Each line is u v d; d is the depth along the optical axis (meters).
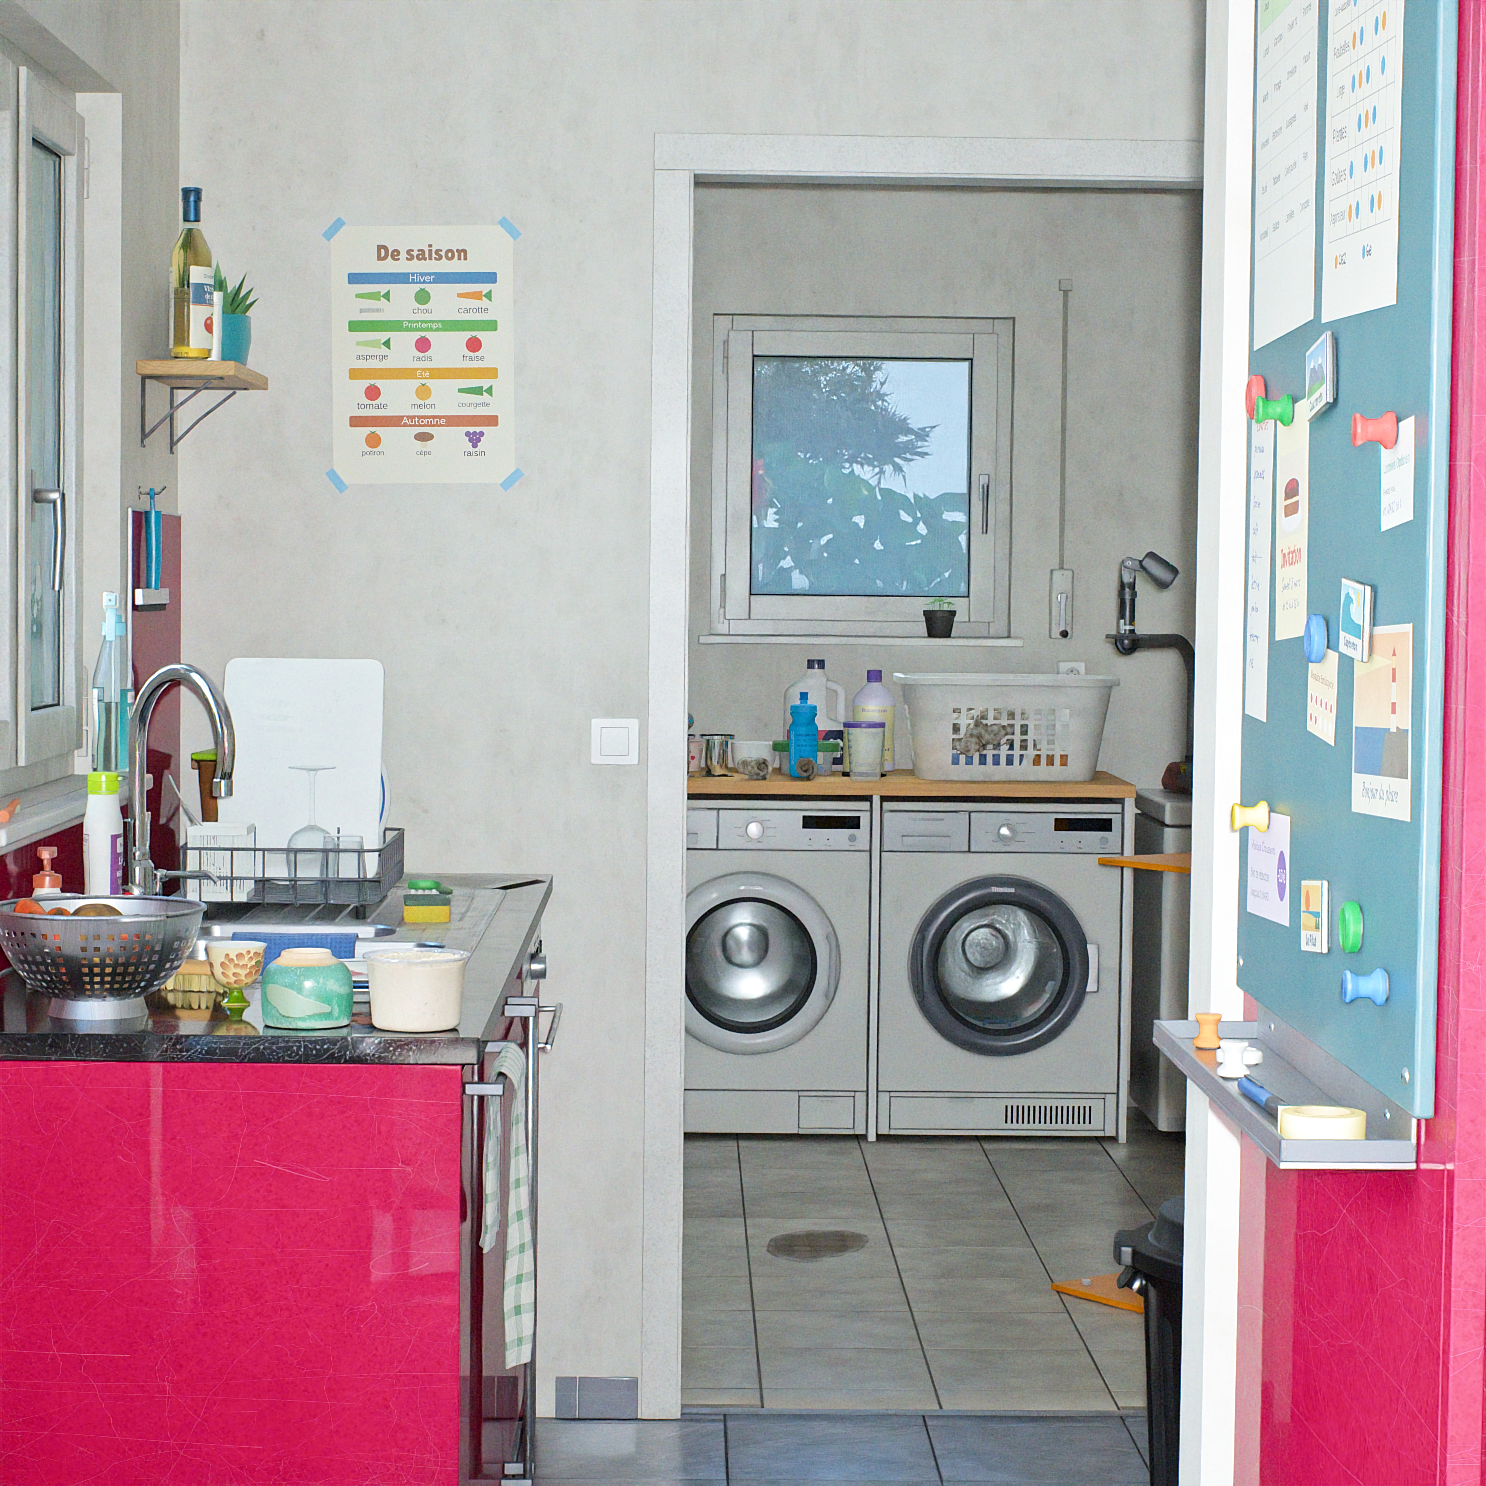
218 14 5.323
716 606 8.751
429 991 3.502
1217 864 2.327
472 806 5.398
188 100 5.330
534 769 5.397
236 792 4.873
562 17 5.334
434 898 4.664
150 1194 3.483
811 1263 6.710
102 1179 3.481
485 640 5.384
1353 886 1.884
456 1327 3.496
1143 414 8.679
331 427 5.361
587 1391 5.444
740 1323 6.161
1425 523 1.710
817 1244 6.895
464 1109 3.541
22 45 4.355
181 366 4.935
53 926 3.519
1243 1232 2.307
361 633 5.380
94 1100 3.476
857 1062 8.181
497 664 5.387
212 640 5.376
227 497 5.364
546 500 5.374
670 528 5.373
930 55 5.348
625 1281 5.444
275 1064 3.478
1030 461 8.680
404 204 5.345
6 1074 3.473
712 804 8.139
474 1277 3.745
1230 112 2.299
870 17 5.343
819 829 8.145
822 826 8.144
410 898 4.660
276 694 4.913
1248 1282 2.284
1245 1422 2.289
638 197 5.351
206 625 5.375
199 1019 3.593
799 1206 7.319
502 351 5.359
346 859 4.850
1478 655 1.667
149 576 4.981
